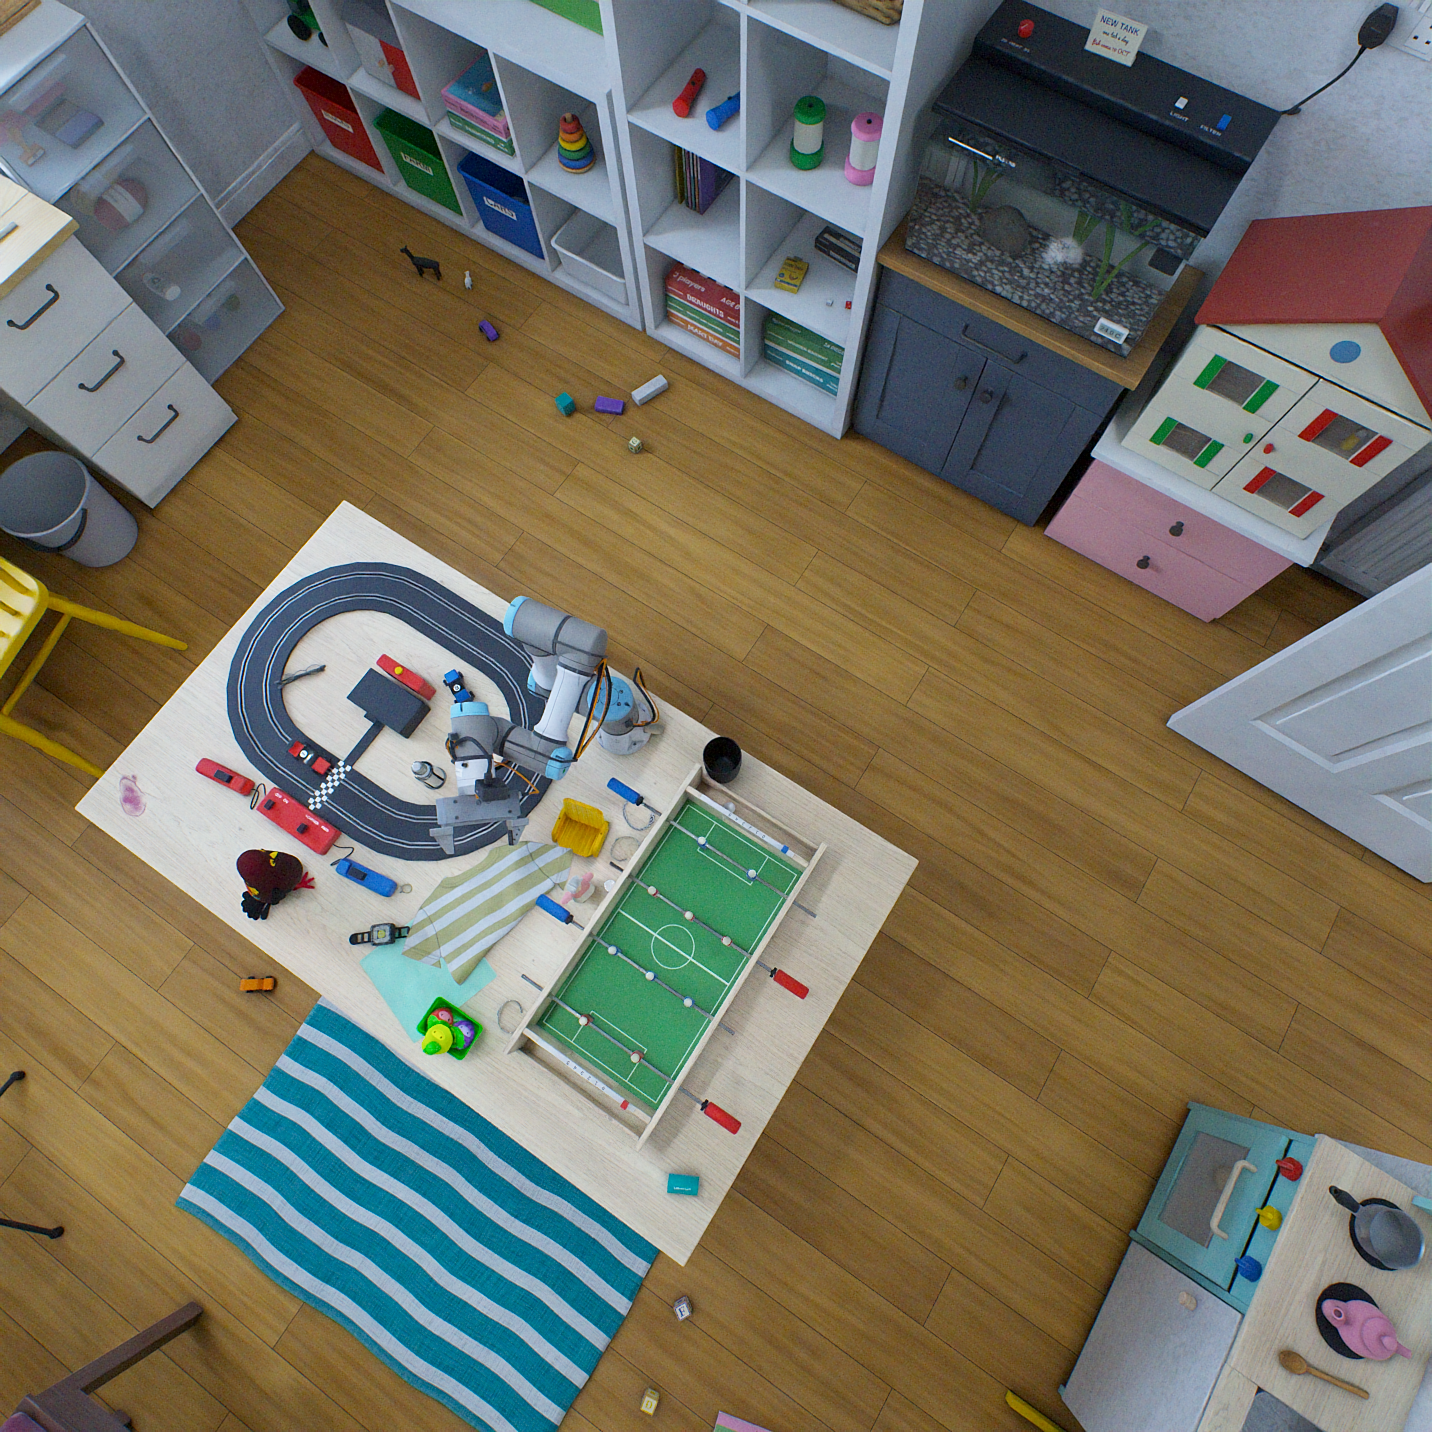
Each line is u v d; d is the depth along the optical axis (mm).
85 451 2260
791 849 1698
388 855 1696
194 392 2441
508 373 2688
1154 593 2460
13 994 2158
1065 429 2092
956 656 2410
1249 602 2454
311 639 1838
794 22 1603
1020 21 1623
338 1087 2088
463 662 1821
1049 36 1611
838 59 2018
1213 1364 1512
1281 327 1607
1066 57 1596
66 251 1971
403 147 2660
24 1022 2138
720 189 2379
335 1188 2023
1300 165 1665
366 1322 1942
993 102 1601
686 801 1702
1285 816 2276
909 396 2323
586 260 2763
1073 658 2407
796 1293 1963
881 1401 1902
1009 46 1604
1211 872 2234
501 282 2789
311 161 2940
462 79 2374
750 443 2612
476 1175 2031
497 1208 2011
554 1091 1578
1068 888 2224
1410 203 1616
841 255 2281
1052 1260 1980
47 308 1965
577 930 1661
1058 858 2246
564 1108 1570
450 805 1305
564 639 1373
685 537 2520
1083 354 1861
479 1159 2040
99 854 2258
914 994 2150
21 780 2317
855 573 2485
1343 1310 1460
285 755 1756
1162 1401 1573
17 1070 2106
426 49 2307
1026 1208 2011
